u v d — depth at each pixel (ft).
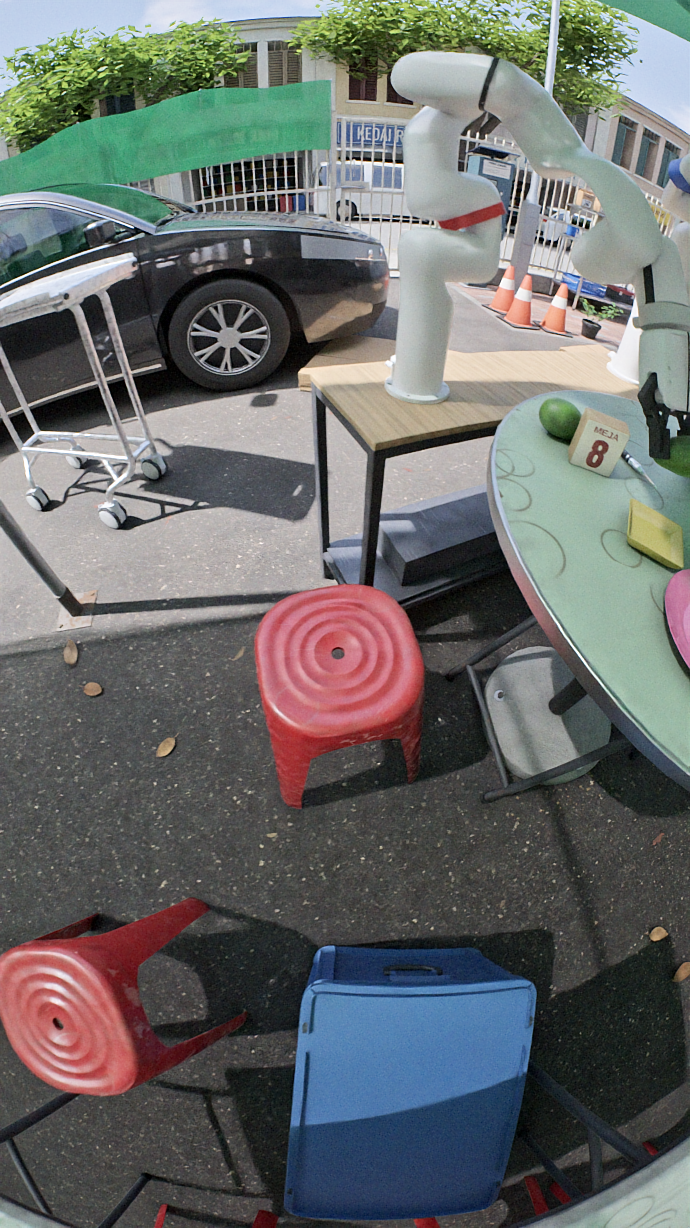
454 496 3.830
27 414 4.323
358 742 2.115
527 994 1.529
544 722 3.233
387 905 2.685
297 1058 1.357
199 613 4.062
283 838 2.961
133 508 4.912
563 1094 1.068
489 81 0.574
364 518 2.550
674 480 1.676
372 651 2.221
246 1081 1.791
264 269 4.796
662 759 0.977
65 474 5.424
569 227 9.483
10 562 4.456
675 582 1.231
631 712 1.031
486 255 1.557
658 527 1.435
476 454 5.566
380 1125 1.090
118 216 3.534
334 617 2.323
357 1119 1.119
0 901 2.346
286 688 2.100
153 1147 1.203
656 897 2.506
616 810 2.998
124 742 3.318
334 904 2.688
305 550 4.512
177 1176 1.016
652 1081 1.400
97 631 3.924
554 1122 1.383
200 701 3.564
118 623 3.982
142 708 3.501
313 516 4.792
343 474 5.218
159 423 6.046
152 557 4.460
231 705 3.554
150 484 5.165
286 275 4.968
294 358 7.292
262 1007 2.195
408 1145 0.987
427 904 2.682
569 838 2.904
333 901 2.701
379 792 3.176
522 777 3.193
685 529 1.474
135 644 3.855
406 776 3.247
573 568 1.317
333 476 5.194
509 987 1.566
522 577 1.328
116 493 5.093
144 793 3.088
